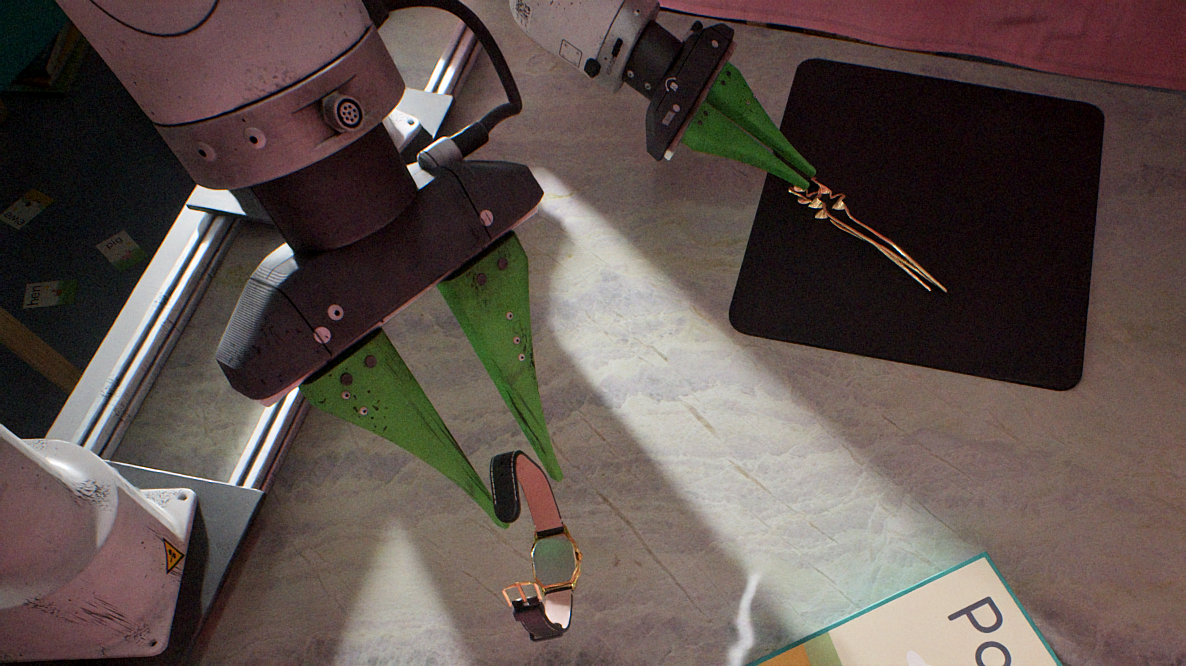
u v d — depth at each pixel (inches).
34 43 52.21
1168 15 33.36
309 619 26.38
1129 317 31.44
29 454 21.57
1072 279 31.80
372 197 12.43
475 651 26.15
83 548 22.65
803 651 24.77
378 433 14.56
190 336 30.05
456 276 14.44
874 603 27.07
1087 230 32.68
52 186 69.77
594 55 28.92
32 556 22.09
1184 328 31.32
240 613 26.39
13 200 69.14
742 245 32.19
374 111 11.64
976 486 28.70
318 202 12.16
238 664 25.81
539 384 29.71
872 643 24.91
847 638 24.95
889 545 27.82
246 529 26.30
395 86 11.99
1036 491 28.69
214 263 30.87
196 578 25.64
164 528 25.17
